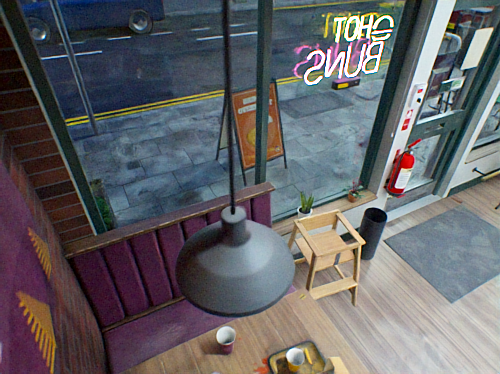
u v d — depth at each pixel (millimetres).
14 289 938
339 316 2641
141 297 2075
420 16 2191
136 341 1988
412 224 3460
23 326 918
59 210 1676
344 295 2791
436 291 2831
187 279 861
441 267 3023
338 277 2932
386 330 2554
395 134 2662
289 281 885
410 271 2991
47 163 1516
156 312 2139
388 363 2362
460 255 3136
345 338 2501
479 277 2943
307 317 1808
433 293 2816
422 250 3178
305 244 2514
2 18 1169
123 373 1570
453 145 3438
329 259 2405
